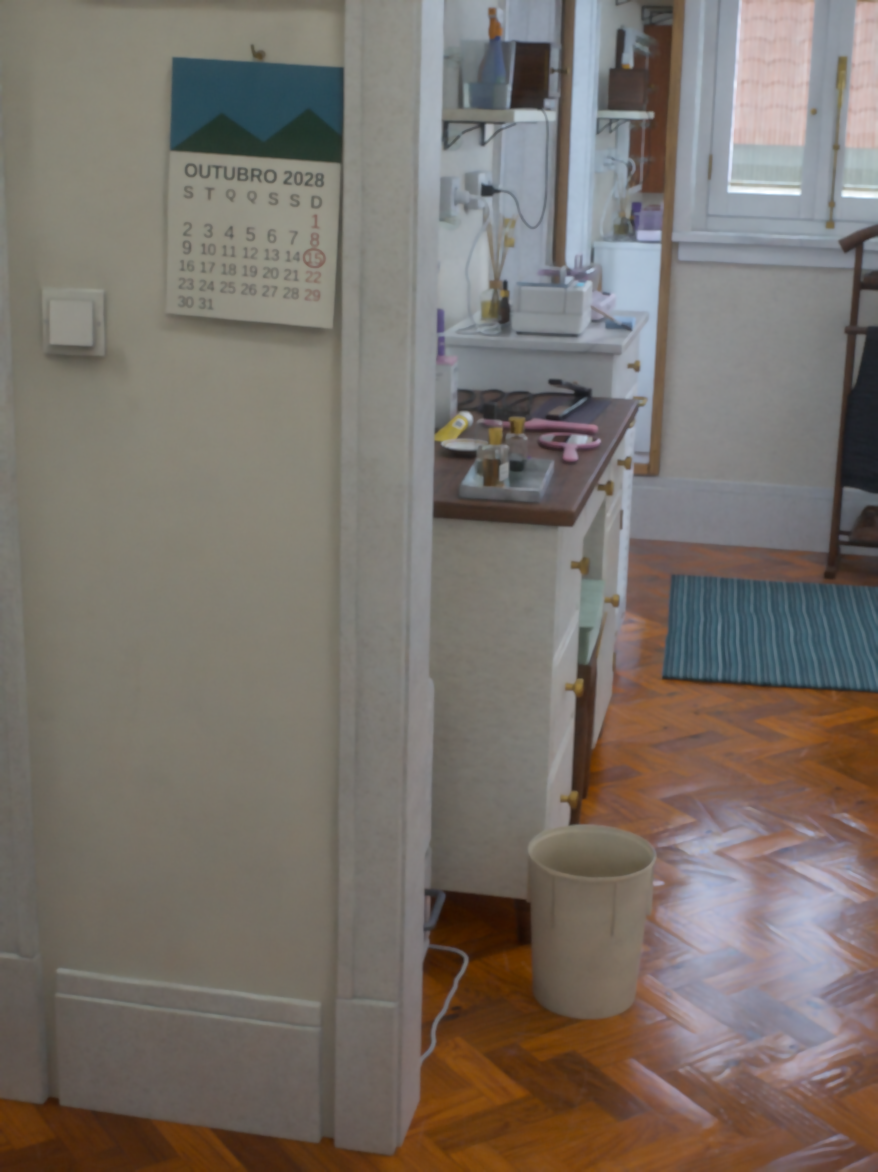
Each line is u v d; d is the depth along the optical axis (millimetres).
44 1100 2387
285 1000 2276
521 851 2829
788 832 3362
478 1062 2525
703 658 4396
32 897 2307
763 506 5512
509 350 3758
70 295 2076
